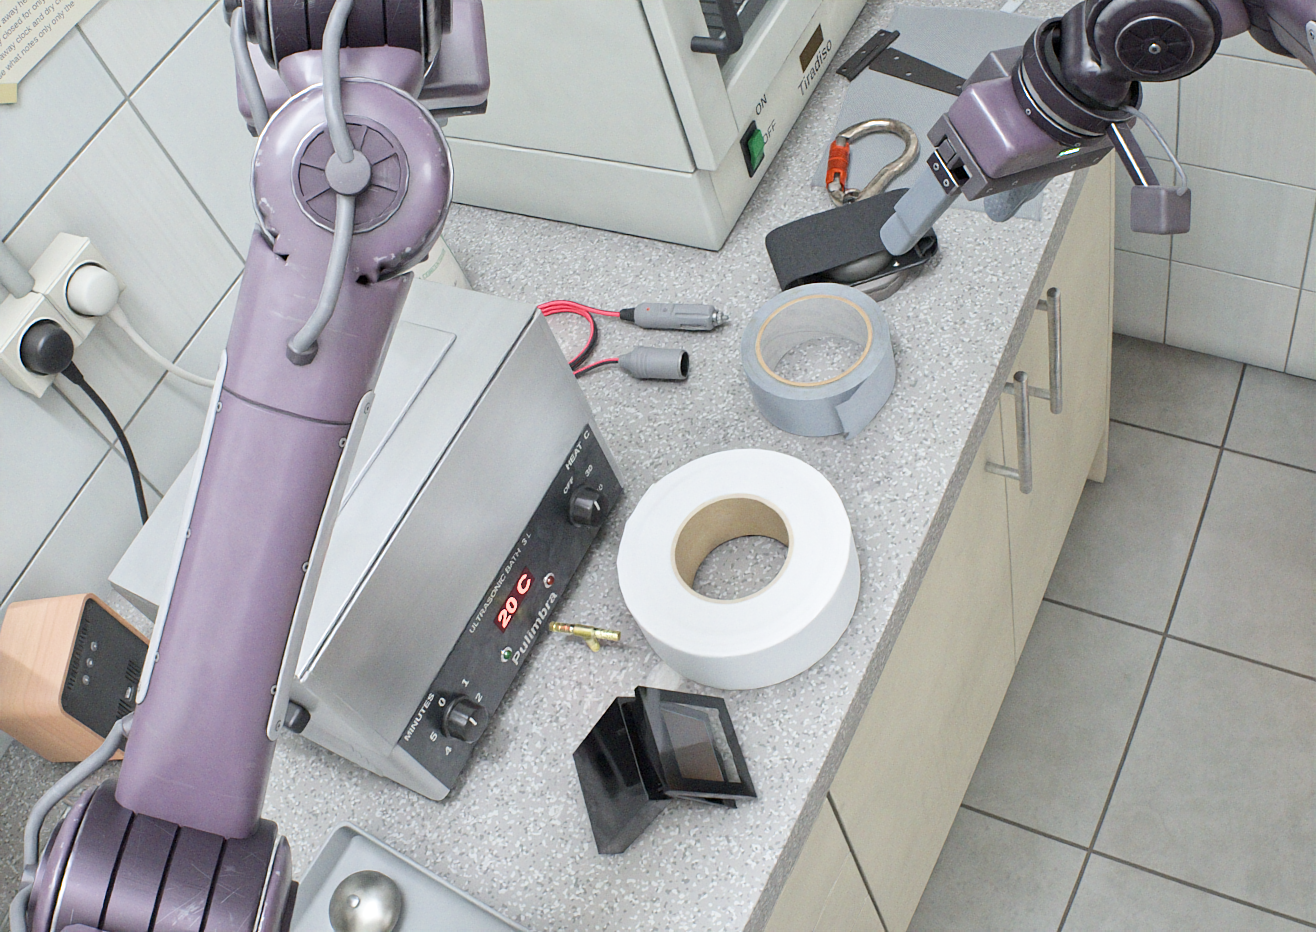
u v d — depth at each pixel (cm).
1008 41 110.8
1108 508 181.6
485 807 82.9
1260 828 149.2
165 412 104.5
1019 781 163.0
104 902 40.8
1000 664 146.0
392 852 79.8
